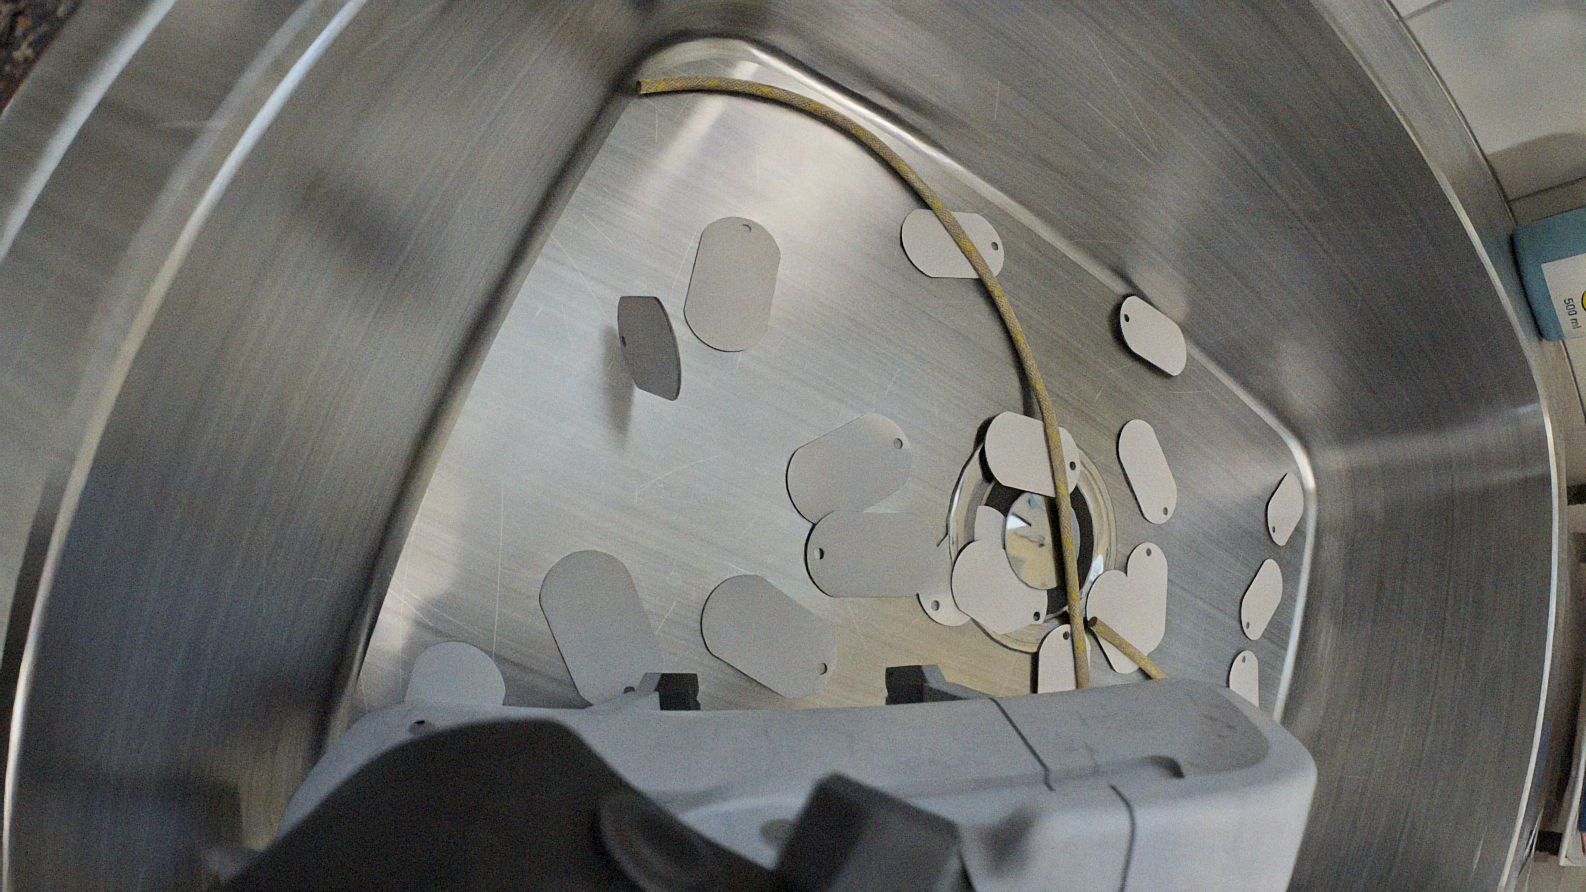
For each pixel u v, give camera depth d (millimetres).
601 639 229
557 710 164
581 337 237
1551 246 221
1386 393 318
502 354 226
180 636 78
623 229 245
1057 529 300
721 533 249
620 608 232
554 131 190
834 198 279
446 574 213
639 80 247
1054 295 318
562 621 225
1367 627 335
